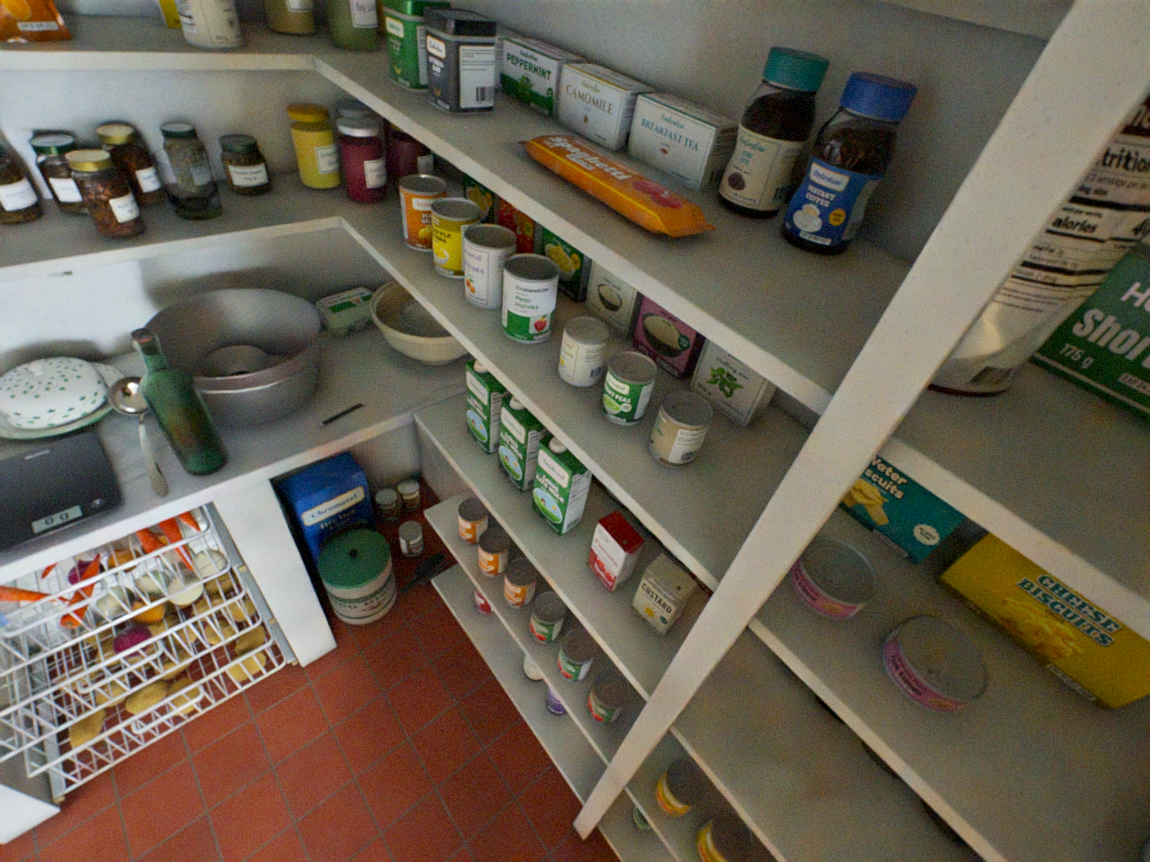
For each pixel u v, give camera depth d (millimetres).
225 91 1055
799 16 625
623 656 878
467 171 678
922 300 319
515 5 961
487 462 1136
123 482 974
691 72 753
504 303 850
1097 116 239
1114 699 543
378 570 1594
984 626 610
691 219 575
